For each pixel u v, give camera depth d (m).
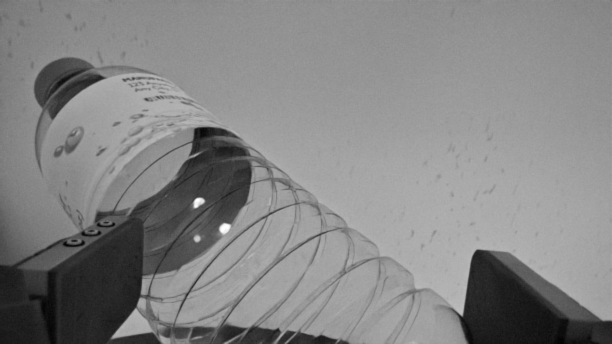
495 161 0.353
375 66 0.313
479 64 0.316
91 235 0.088
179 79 0.314
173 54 0.307
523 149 0.353
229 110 0.327
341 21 0.302
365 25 0.302
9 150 0.309
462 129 0.336
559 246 0.408
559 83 0.333
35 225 0.333
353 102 0.325
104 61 0.300
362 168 0.347
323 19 0.302
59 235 0.339
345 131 0.335
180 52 0.307
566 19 0.312
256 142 0.339
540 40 0.316
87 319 0.082
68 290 0.074
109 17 0.290
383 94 0.322
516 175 0.362
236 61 0.312
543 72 0.327
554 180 0.370
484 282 0.099
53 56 0.290
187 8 0.295
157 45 0.303
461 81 0.320
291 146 0.342
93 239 0.087
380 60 0.312
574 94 0.338
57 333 0.072
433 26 0.301
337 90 0.322
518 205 0.375
